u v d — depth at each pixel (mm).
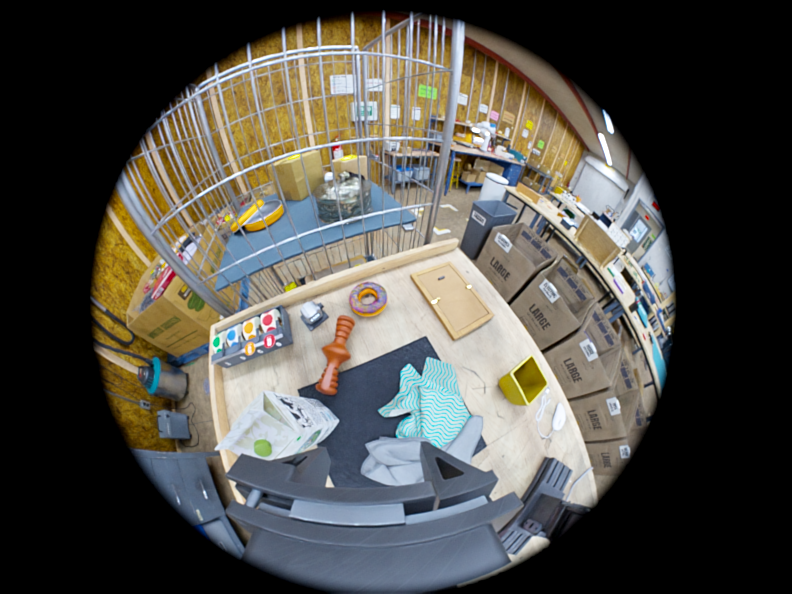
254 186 1939
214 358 315
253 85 95
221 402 302
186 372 1048
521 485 204
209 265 974
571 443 226
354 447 293
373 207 595
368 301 491
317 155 606
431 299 475
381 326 451
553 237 2340
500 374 373
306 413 205
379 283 525
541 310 1094
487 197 2081
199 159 1097
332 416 303
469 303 469
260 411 123
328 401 346
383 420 326
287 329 409
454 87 192
